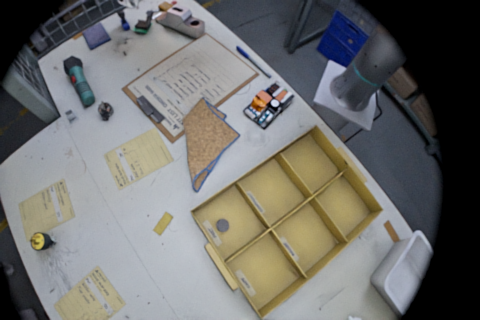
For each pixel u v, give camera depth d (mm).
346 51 1502
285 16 1853
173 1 631
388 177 1423
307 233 442
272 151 496
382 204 463
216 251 393
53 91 545
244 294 374
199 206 426
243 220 449
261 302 406
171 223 451
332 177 472
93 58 575
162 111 519
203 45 579
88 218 452
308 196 447
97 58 575
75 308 400
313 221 449
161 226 448
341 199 462
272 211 455
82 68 537
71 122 515
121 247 437
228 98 532
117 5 1907
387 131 1526
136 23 614
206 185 474
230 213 453
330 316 400
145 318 400
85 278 418
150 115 510
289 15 1859
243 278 418
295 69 1667
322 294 412
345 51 1519
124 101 532
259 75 555
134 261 430
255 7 1882
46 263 424
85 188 470
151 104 521
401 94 1469
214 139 492
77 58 528
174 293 414
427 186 1406
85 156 491
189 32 579
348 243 399
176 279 421
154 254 434
